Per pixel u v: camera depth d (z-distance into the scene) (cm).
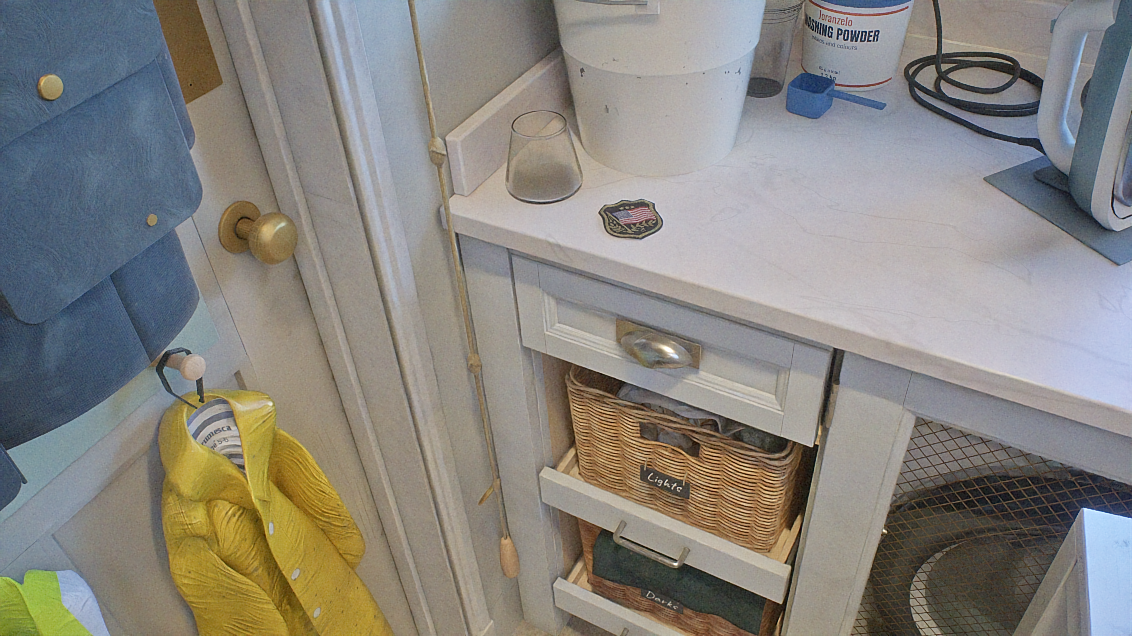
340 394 109.8
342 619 105.7
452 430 117.8
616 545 130.3
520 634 158.9
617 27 88.4
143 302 67.0
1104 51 83.6
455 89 96.3
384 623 115.8
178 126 57.4
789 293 84.5
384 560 131.6
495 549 141.3
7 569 75.5
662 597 136.1
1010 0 116.3
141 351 67.2
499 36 100.8
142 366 67.5
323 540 99.9
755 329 89.8
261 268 92.4
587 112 99.9
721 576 119.6
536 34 107.6
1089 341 77.1
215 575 90.1
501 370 116.4
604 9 87.6
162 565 93.6
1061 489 93.5
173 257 70.7
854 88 113.5
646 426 127.6
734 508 115.4
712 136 99.1
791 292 84.6
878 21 107.1
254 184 88.2
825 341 82.7
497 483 120.4
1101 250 86.0
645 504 126.1
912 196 95.5
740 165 102.1
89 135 51.9
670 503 122.6
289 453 95.4
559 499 128.7
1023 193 94.0
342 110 80.2
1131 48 80.1
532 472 127.9
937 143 103.3
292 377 101.7
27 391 60.3
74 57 48.6
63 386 62.1
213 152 82.5
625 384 129.1
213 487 85.4
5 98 45.9
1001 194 94.8
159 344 69.0
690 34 88.0
